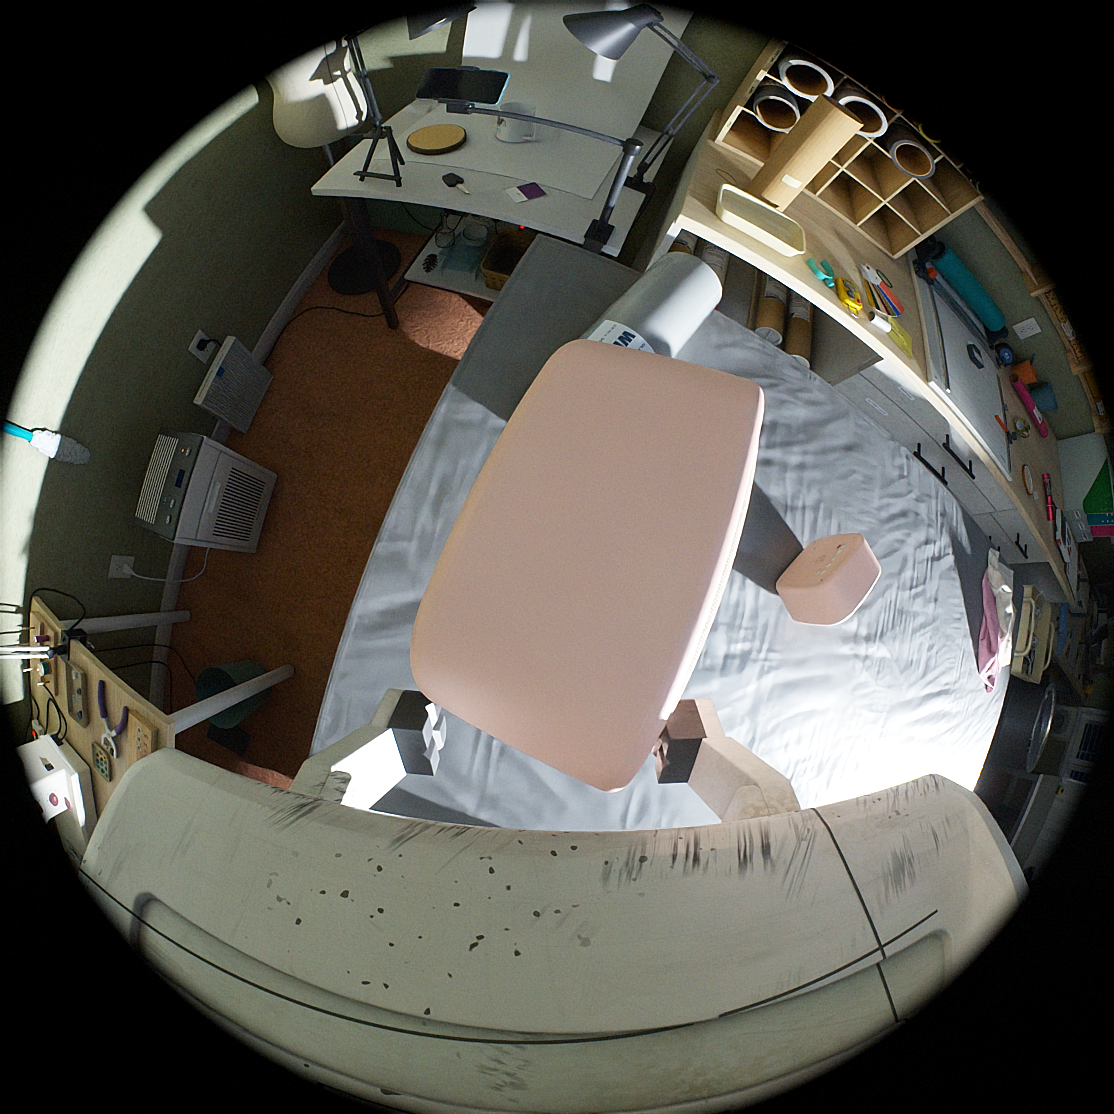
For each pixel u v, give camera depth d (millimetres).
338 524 1270
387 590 467
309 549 1252
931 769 610
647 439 90
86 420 519
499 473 92
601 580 83
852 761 565
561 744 83
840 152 443
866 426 586
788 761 542
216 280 775
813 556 503
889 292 581
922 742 601
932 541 610
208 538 910
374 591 465
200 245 621
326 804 66
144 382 693
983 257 501
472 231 1160
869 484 581
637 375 97
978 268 551
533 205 639
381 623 465
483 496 91
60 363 350
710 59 399
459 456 484
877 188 464
